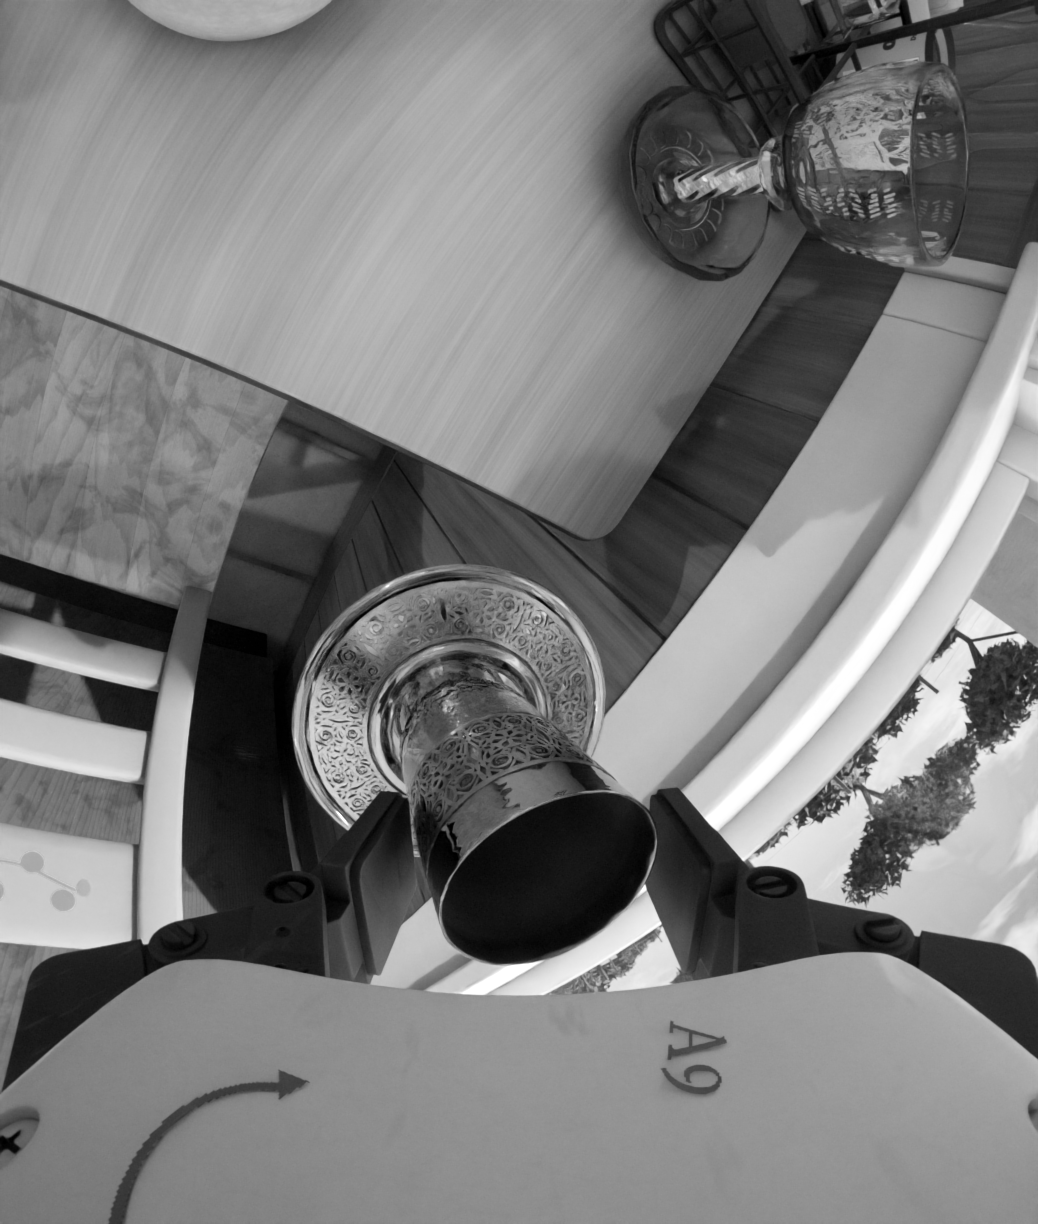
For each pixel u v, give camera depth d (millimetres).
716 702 245
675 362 237
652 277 198
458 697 132
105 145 66
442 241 150
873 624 168
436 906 75
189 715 337
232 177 98
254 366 146
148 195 86
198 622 413
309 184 114
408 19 82
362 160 116
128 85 58
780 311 283
